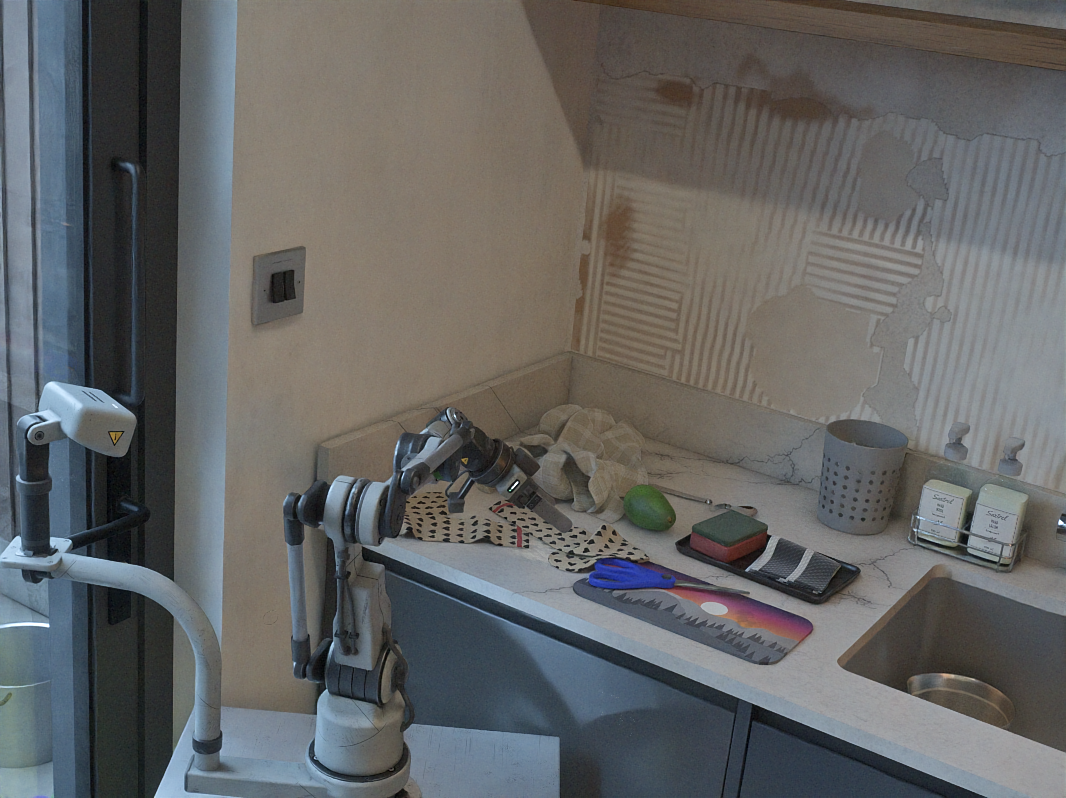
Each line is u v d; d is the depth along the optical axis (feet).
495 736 5.776
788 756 5.318
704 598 5.873
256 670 6.333
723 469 7.286
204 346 5.723
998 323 6.491
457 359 7.022
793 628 5.695
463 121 6.556
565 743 5.912
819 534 6.624
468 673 6.128
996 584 6.334
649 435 7.605
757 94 6.899
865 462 6.513
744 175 7.031
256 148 5.492
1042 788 4.794
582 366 7.746
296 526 4.462
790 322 7.075
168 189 5.560
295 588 4.590
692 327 7.382
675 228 7.307
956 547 6.589
